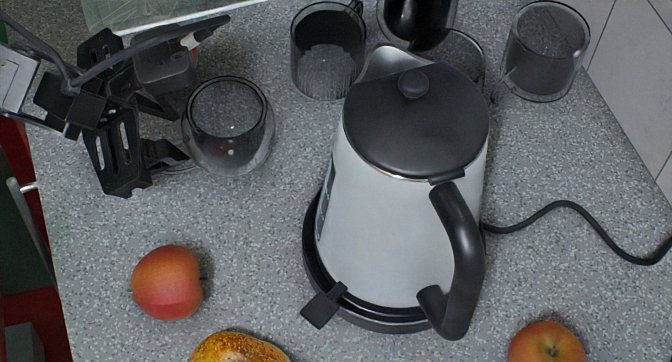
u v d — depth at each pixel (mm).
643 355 854
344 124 721
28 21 1056
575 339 796
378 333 858
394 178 702
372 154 702
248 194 937
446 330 764
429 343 854
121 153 797
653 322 873
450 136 708
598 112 1009
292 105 1001
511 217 932
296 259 898
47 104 756
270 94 1009
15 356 1531
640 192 953
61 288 874
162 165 872
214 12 1071
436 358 847
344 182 750
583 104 1014
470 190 740
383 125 712
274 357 811
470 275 688
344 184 751
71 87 725
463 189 728
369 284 816
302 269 892
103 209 923
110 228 911
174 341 848
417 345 853
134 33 1051
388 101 724
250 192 939
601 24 981
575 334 864
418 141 704
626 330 868
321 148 971
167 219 918
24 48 734
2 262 1906
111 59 679
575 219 933
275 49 1044
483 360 847
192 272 819
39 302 1696
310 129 984
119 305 866
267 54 1040
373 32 1063
